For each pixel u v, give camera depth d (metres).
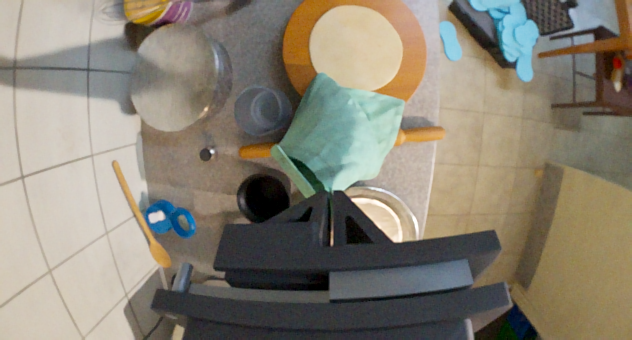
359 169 0.193
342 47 0.389
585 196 0.860
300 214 0.108
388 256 0.068
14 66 0.194
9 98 0.196
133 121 0.485
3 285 0.171
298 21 0.388
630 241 0.509
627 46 0.437
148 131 0.501
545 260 1.124
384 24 0.373
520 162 1.271
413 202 0.475
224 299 0.066
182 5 0.402
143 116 0.418
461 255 0.063
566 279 0.902
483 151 1.290
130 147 0.482
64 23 0.264
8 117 0.199
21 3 0.173
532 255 1.262
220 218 0.525
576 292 0.796
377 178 0.472
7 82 0.188
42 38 0.231
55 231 0.286
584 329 0.646
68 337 0.265
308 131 0.252
